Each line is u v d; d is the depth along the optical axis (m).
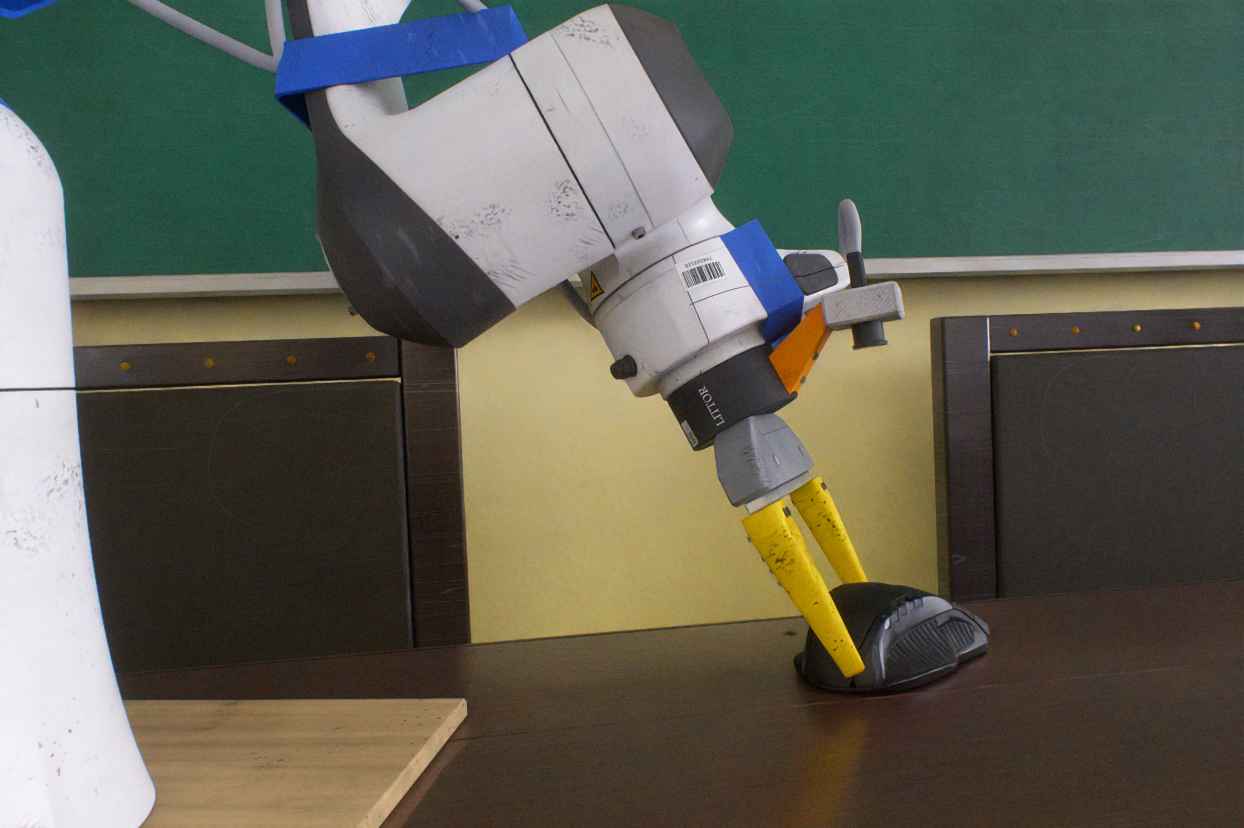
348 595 1.028
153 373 0.999
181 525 0.999
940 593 1.169
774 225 1.234
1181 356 1.181
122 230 1.109
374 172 0.397
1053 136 1.293
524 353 1.205
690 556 1.246
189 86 1.116
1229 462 1.195
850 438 1.277
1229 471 1.195
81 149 1.100
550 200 0.397
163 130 1.113
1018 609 0.578
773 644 0.526
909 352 1.287
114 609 0.991
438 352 1.040
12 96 1.087
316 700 0.435
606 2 1.192
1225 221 1.338
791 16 1.230
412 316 0.410
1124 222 1.313
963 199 1.275
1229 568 1.199
